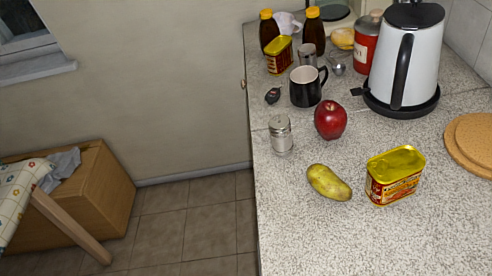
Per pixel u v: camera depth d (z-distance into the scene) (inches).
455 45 33.19
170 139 67.05
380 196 22.07
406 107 27.88
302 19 46.45
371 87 29.68
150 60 54.04
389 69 26.71
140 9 48.05
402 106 27.92
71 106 60.12
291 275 20.95
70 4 47.16
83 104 59.90
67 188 57.39
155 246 64.69
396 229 21.58
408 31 24.07
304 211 24.09
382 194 21.84
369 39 31.05
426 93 27.10
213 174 75.15
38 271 66.62
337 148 27.76
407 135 27.08
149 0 47.18
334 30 38.33
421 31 23.75
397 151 22.38
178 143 67.96
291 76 32.09
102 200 62.28
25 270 67.45
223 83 57.82
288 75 37.20
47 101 59.12
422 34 23.87
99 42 51.46
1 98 58.27
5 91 57.26
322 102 27.40
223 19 49.59
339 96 32.58
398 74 23.69
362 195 23.98
